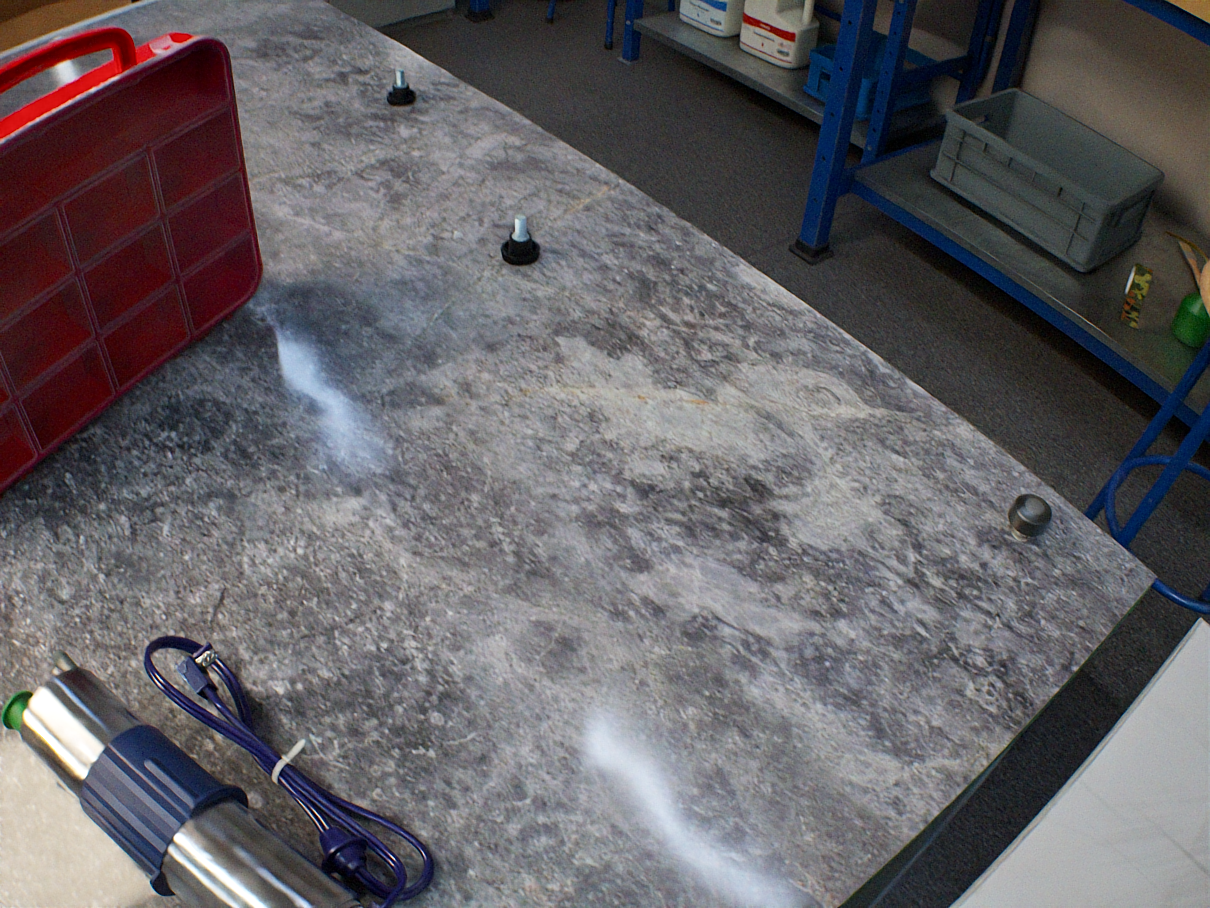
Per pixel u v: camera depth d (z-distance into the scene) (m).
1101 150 1.841
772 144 2.382
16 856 0.376
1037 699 0.474
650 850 0.414
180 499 0.531
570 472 0.563
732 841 0.418
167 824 0.346
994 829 1.190
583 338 0.644
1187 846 0.316
